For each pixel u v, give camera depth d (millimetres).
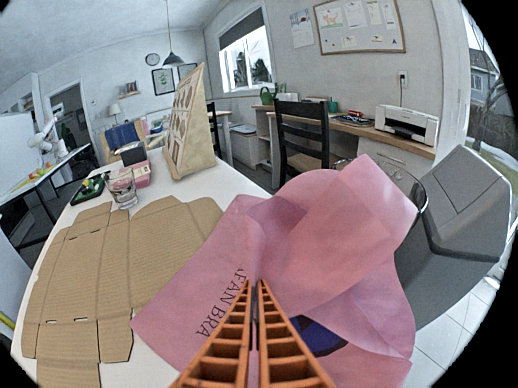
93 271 207
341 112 1275
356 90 1058
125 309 157
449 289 177
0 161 801
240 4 1718
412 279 287
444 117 477
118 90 2779
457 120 418
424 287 253
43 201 905
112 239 284
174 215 344
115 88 2730
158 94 3198
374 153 725
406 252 389
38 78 1625
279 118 1094
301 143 1747
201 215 337
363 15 656
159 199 408
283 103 967
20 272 247
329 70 1201
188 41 3008
